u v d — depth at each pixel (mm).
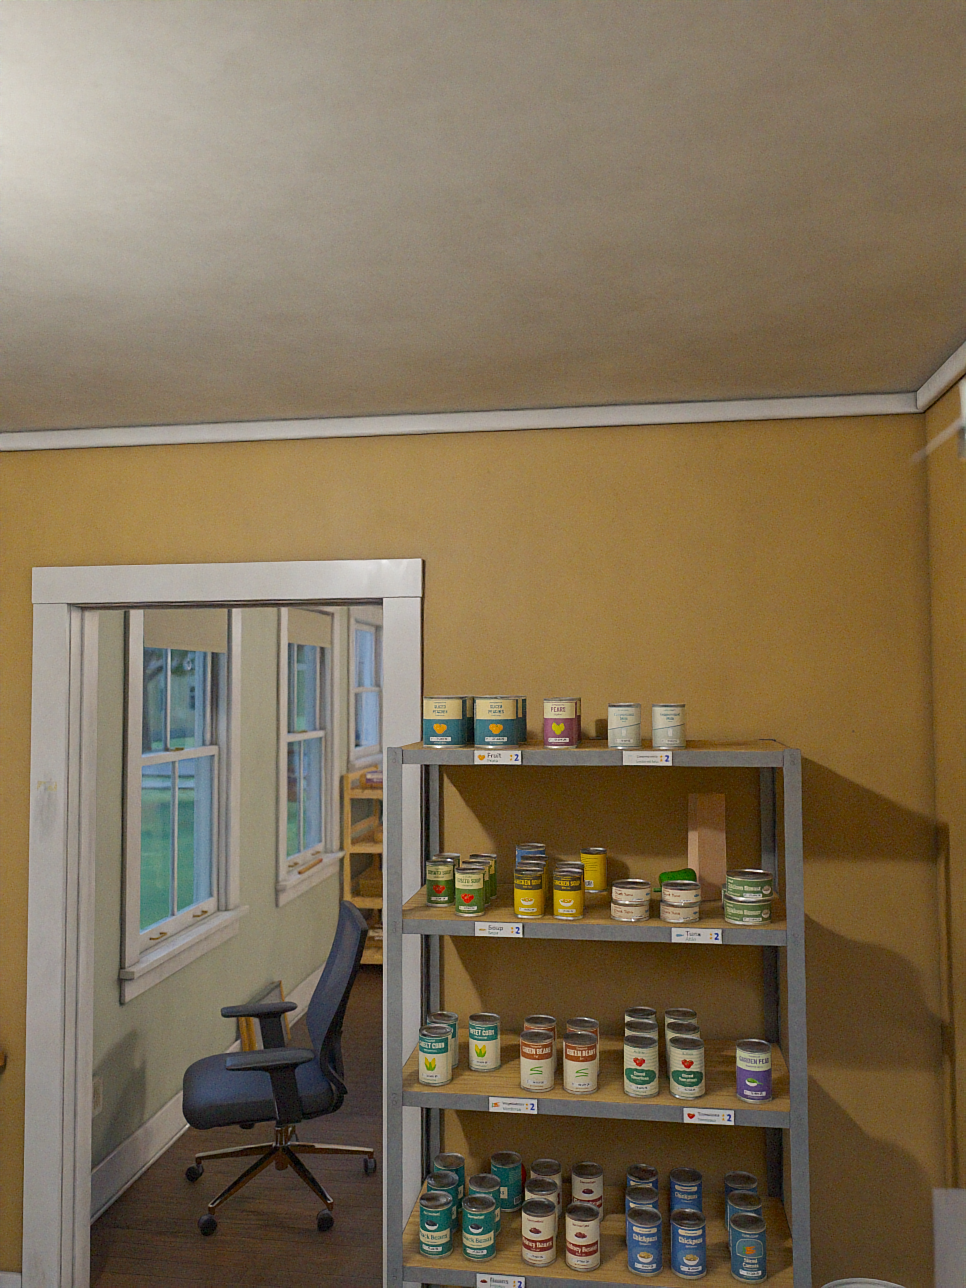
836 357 2362
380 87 1287
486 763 2307
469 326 2146
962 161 1476
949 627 2466
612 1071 2414
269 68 1246
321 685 6361
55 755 2942
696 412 2709
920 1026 2583
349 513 2867
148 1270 3192
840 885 2627
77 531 2987
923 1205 2562
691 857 2541
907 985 2592
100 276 1876
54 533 2997
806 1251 2160
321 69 1249
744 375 2496
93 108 1331
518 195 1573
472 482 2820
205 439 2912
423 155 1453
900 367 2439
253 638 5070
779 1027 2584
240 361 2371
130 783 3781
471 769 2782
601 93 1302
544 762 2293
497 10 1141
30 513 3011
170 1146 4052
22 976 2946
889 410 2638
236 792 4779
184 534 2937
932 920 2590
